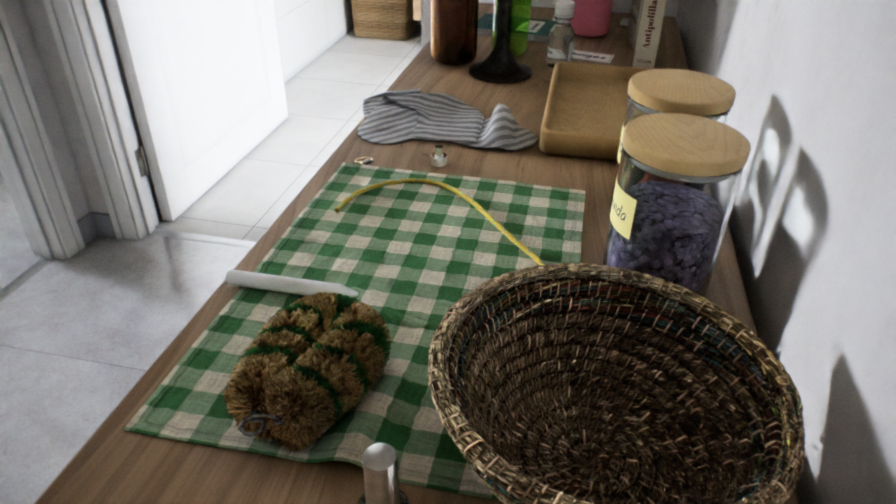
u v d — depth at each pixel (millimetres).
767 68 629
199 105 2192
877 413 336
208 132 2266
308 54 3452
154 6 1907
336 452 396
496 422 400
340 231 616
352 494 382
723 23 873
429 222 633
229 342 486
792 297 480
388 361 470
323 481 389
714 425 387
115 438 412
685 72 621
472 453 303
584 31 1159
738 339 391
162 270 1919
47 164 1828
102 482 385
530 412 423
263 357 405
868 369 351
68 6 1660
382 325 450
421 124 814
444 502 379
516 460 391
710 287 558
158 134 1997
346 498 380
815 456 403
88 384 1539
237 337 491
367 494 314
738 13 789
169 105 2032
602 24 1153
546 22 1207
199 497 379
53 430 1425
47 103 1815
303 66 3411
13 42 1663
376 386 445
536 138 797
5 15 1631
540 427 413
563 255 591
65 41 1715
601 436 410
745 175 657
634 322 434
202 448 407
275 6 3029
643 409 426
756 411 363
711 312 404
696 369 408
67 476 388
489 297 411
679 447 400
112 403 1493
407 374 460
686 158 465
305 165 2498
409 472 395
